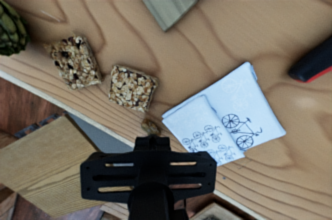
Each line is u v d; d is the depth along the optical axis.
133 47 0.247
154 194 0.105
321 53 0.195
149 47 0.244
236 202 0.393
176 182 0.149
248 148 0.309
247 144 0.295
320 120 0.262
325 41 0.200
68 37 0.255
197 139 0.298
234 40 0.222
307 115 0.260
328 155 0.291
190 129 0.289
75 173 0.770
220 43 0.227
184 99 0.278
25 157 0.755
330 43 0.192
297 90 0.244
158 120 0.308
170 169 0.146
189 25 0.221
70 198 0.887
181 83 0.264
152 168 0.141
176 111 0.275
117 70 0.248
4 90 1.552
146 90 0.257
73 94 0.307
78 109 0.323
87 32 0.246
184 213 0.096
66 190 0.853
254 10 0.204
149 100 0.266
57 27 0.250
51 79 0.298
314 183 0.326
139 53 0.250
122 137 0.344
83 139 0.647
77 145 0.670
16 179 0.853
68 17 0.240
